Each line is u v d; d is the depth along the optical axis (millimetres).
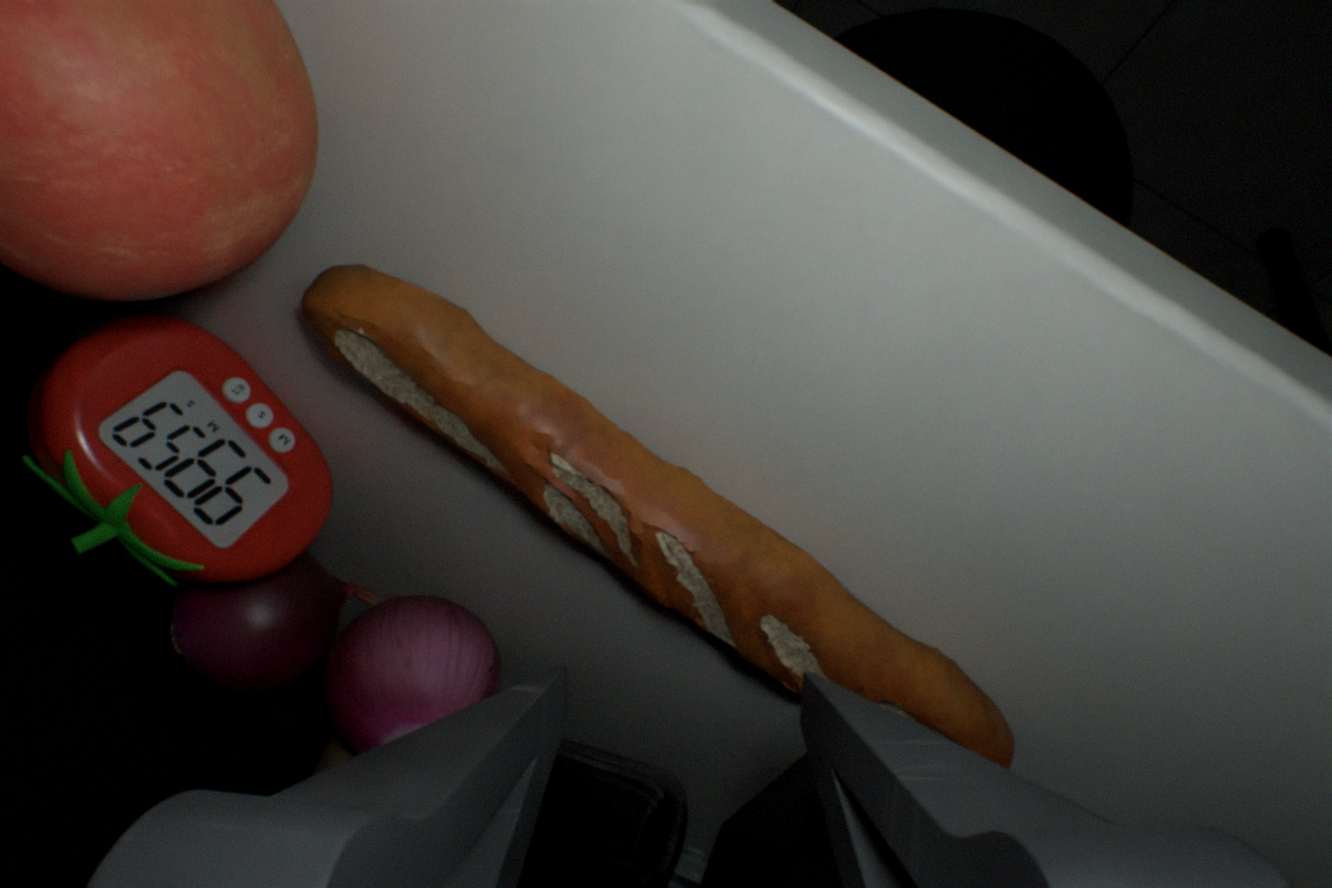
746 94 134
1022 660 209
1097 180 753
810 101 130
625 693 330
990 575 191
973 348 150
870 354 161
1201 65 669
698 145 144
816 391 173
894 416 169
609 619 289
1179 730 202
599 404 207
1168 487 153
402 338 184
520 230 176
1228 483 148
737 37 129
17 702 1270
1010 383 152
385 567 342
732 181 146
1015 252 134
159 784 1459
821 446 184
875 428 174
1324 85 648
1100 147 733
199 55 127
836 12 754
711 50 131
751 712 295
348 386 252
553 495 202
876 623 209
